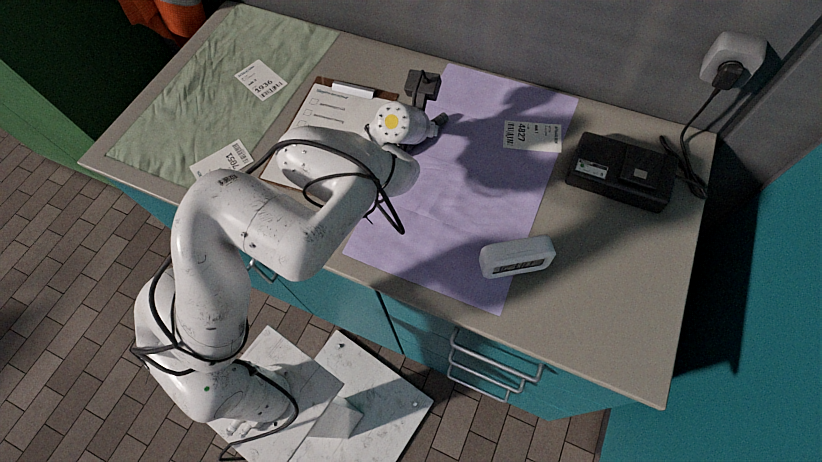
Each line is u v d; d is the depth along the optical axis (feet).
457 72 3.618
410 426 5.161
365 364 5.508
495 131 3.323
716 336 3.252
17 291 6.281
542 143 3.248
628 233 2.893
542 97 3.448
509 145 3.256
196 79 3.752
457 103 3.468
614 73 3.151
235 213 1.599
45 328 6.007
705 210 3.949
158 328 1.855
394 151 2.631
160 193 3.248
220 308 1.664
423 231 2.981
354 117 3.453
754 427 2.487
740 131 3.123
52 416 5.482
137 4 3.974
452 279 2.816
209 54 3.882
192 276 1.586
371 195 1.837
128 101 5.215
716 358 3.141
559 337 2.618
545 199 3.042
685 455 3.071
